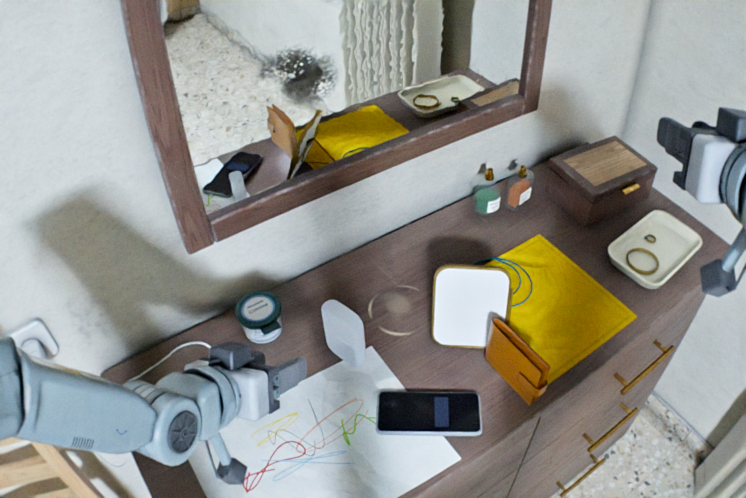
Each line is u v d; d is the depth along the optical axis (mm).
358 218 1062
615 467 1649
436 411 835
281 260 1006
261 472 768
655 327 1041
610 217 1159
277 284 1036
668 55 1234
